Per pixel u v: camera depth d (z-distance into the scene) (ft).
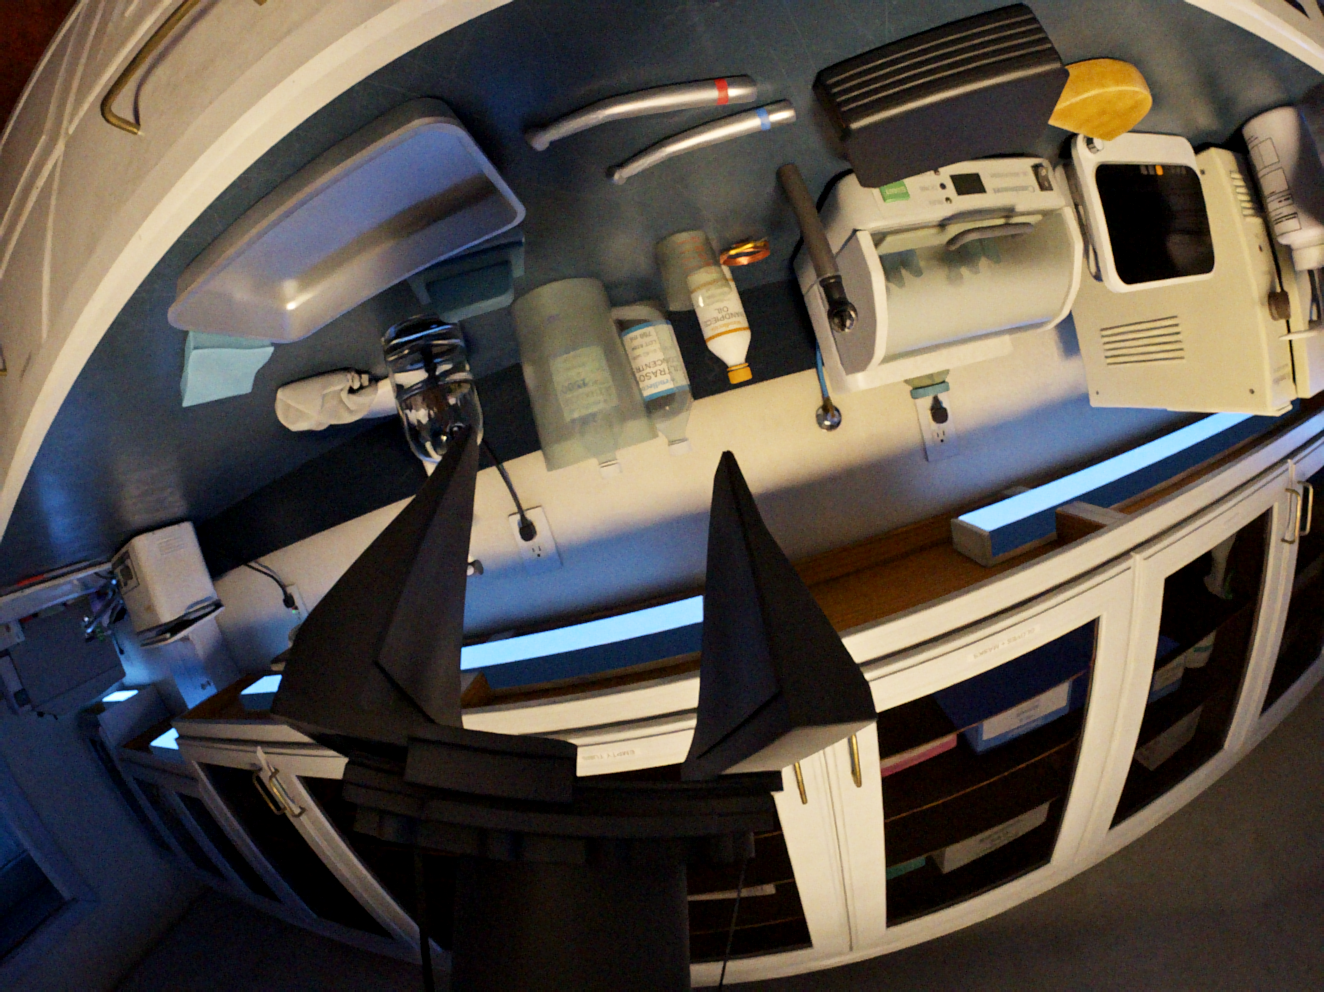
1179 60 0.334
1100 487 1.783
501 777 0.208
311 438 2.093
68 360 0.432
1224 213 0.675
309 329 0.832
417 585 0.292
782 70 0.585
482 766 0.210
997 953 1.916
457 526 0.370
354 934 2.381
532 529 2.524
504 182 0.633
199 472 1.600
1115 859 2.030
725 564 0.389
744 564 0.345
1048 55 0.364
